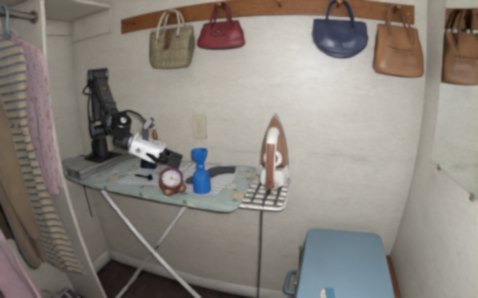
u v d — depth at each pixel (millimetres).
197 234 1424
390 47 777
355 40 822
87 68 1306
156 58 1053
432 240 706
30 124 780
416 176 941
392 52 779
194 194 878
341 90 984
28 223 656
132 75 1234
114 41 1204
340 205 1133
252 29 1009
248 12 973
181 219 1423
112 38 1202
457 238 558
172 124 1252
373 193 1070
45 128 756
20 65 612
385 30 794
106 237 1705
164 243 1529
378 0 818
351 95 978
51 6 893
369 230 1126
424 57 829
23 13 730
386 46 784
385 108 949
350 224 1146
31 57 684
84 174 1010
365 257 897
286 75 1031
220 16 1009
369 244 971
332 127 1041
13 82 642
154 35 1057
